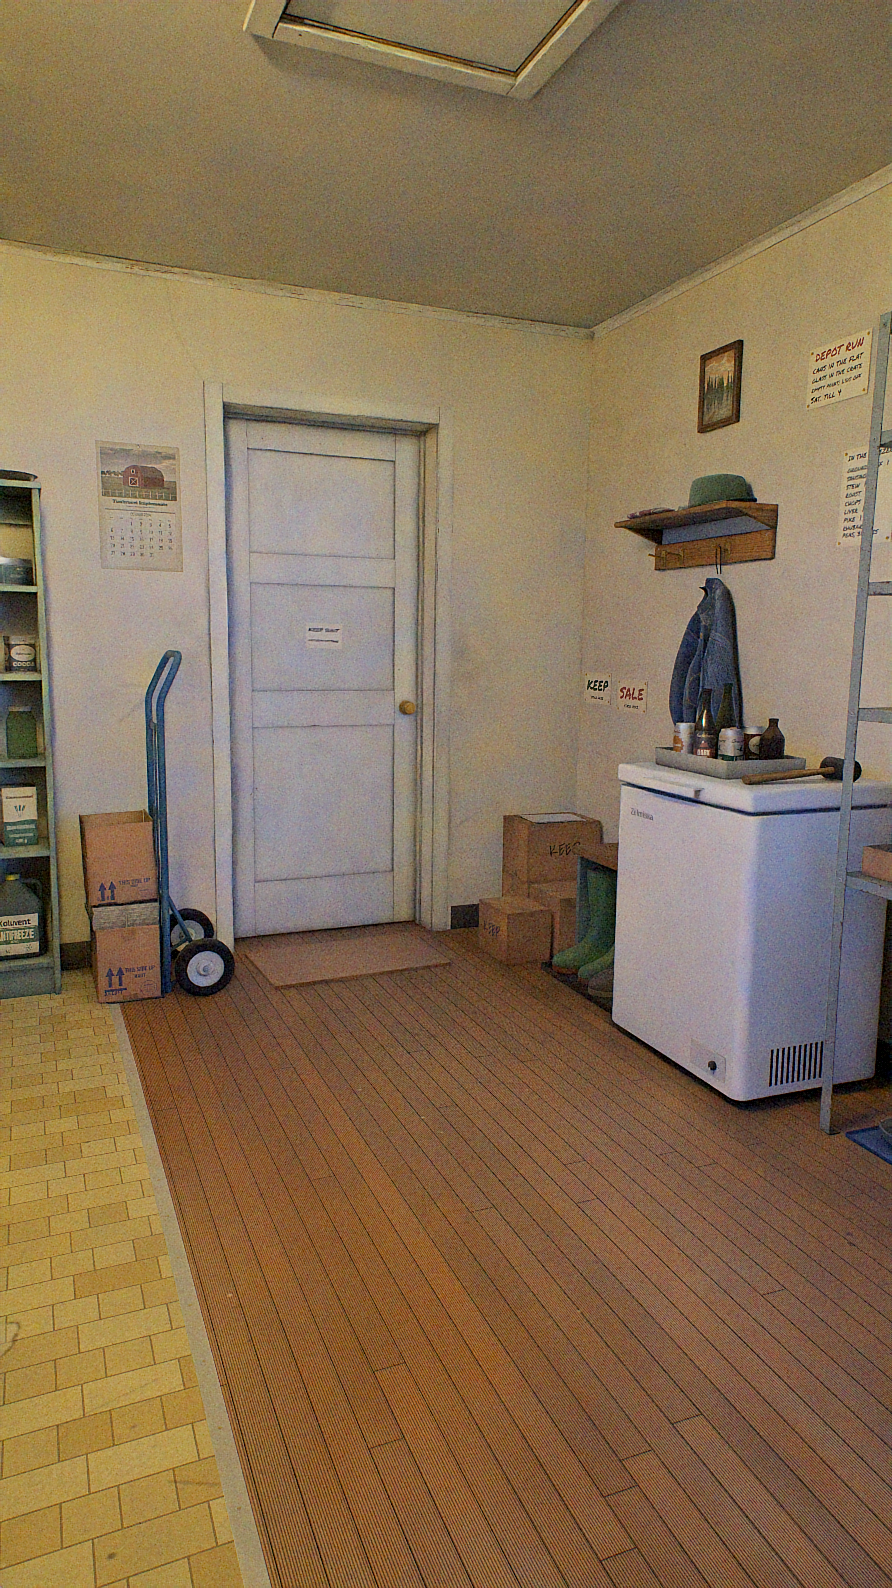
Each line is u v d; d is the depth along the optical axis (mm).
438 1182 2308
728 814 2610
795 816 2577
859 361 2888
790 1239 2117
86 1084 2793
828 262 2989
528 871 4118
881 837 2695
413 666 4247
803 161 2727
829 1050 2545
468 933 4255
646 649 3911
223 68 2320
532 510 4187
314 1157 2412
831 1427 1624
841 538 2970
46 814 3642
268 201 2994
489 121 2526
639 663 3959
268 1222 2146
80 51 2273
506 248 3315
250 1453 1554
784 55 2251
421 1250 2055
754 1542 1421
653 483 3825
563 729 4386
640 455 3896
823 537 3040
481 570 4139
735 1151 2471
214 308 3619
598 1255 2047
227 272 3571
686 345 3611
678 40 2195
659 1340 1808
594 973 3601
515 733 4302
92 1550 1397
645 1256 2047
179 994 3493
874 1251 2084
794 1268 2021
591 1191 2281
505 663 4238
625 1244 2086
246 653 3978
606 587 4157
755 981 2603
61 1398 1663
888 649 2833
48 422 3471
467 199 2959
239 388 3671
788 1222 2177
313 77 2347
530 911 3851
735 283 3362
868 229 2851
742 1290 1949
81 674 3620
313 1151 2440
